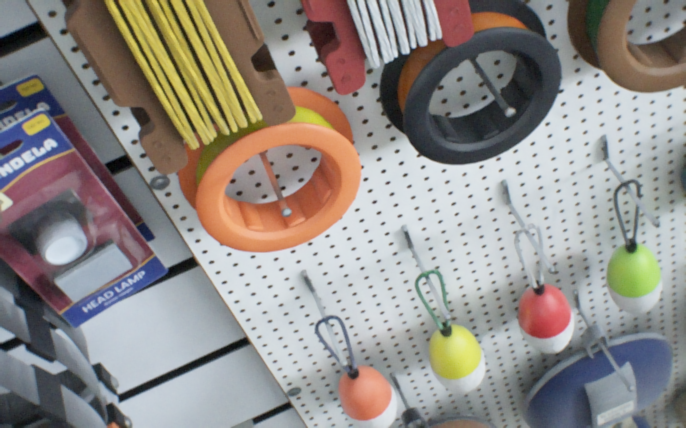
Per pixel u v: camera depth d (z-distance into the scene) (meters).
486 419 0.993
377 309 0.805
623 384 0.911
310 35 0.559
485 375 0.933
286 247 0.639
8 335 0.716
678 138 0.777
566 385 0.905
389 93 0.619
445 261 0.790
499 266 0.818
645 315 0.951
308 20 0.559
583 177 0.772
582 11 0.622
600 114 0.728
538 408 0.927
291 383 0.841
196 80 0.514
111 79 0.503
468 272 0.810
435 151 0.624
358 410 0.810
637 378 0.920
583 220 0.812
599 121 0.732
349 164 0.609
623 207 0.817
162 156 0.548
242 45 0.514
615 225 0.831
